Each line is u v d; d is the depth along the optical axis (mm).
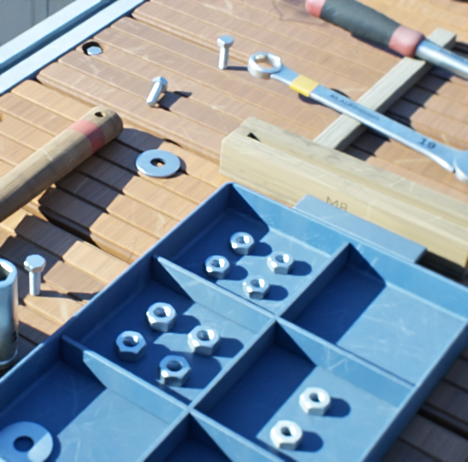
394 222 915
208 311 867
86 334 843
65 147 978
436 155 1010
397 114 1078
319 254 919
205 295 864
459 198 984
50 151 971
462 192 994
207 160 1019
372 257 892
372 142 1042
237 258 913
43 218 964
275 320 831
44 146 981
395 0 1238
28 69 1119
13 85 1100
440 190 992
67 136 991
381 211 917
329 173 948
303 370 825
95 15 1199
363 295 885
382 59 1148
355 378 811
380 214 919
